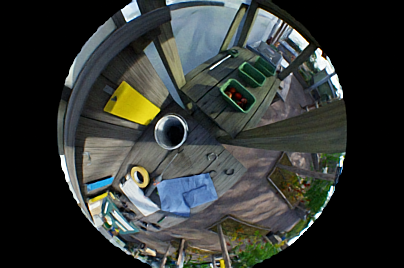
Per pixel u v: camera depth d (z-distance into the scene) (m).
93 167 0.169
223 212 1.143
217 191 0.404
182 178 0.409
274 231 0.854
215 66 0.384
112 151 0.281
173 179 0.409
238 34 0.454
